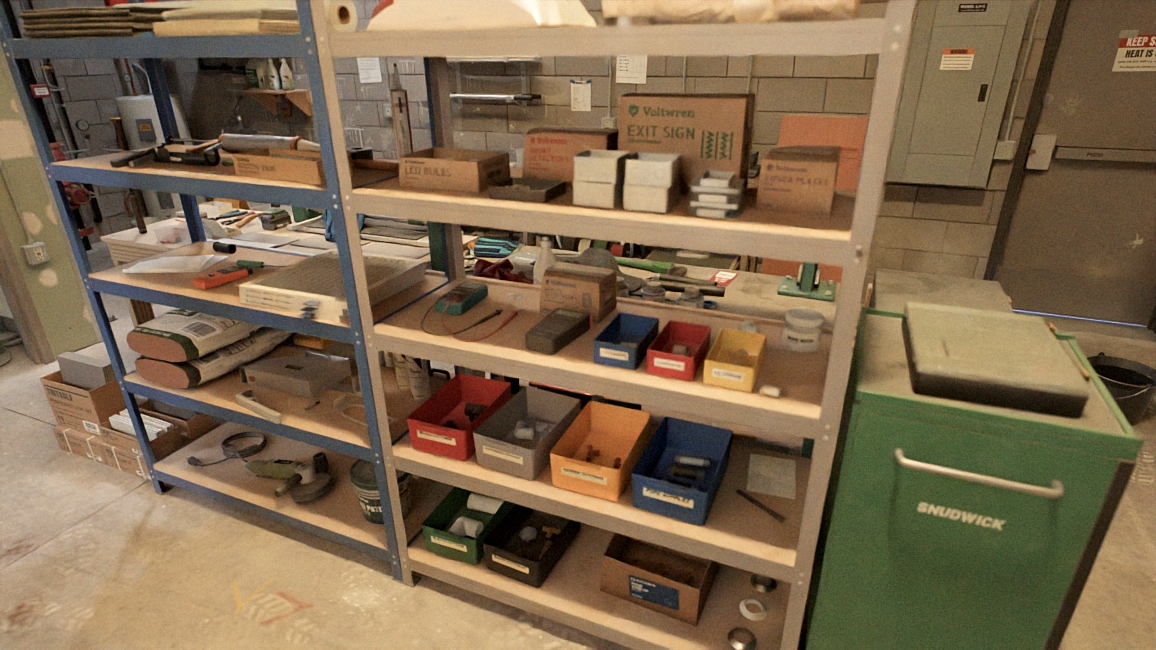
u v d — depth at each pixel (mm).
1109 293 3894
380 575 2145
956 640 1414
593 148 1562
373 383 1802
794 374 1486
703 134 1454
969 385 1250
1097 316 3965
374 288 1866
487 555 1974
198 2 1918
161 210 5905
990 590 1337
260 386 2276
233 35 1537
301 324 1833
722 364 1411
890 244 4085
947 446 1259
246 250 2443
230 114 5923
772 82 4003
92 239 5836
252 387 2277
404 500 2192
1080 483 1186
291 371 2235
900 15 996
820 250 1181
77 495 2548
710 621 1816
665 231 1287
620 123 1522
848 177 3955
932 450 1274
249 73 5367
